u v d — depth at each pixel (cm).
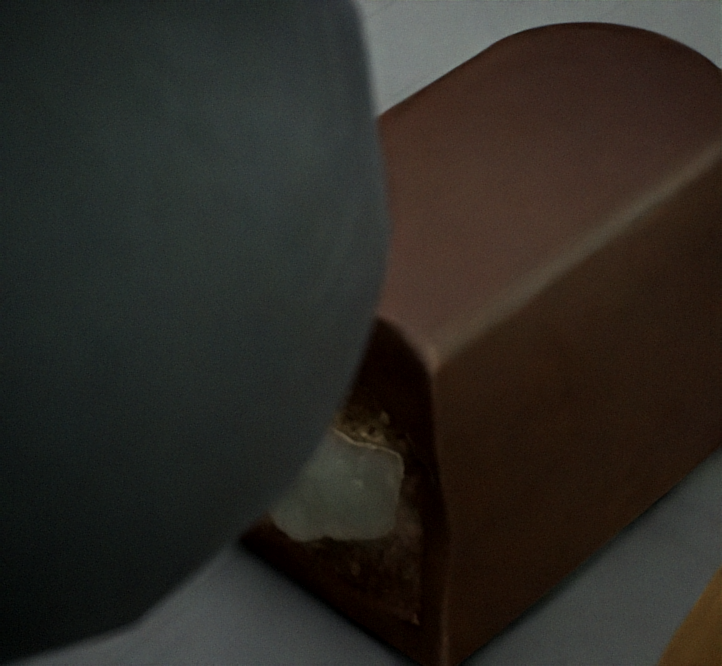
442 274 8.2
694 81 9.0
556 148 8.7
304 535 9.0
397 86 12.1
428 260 8.2
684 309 8.9
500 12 12.6
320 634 9.0
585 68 9.1
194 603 9.3
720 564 9.1
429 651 8.7
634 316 8.7
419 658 8.8
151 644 9.1
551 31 9.5
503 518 8.6
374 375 8.2
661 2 12.5
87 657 9.1
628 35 9.3
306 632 9.1
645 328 8.8
